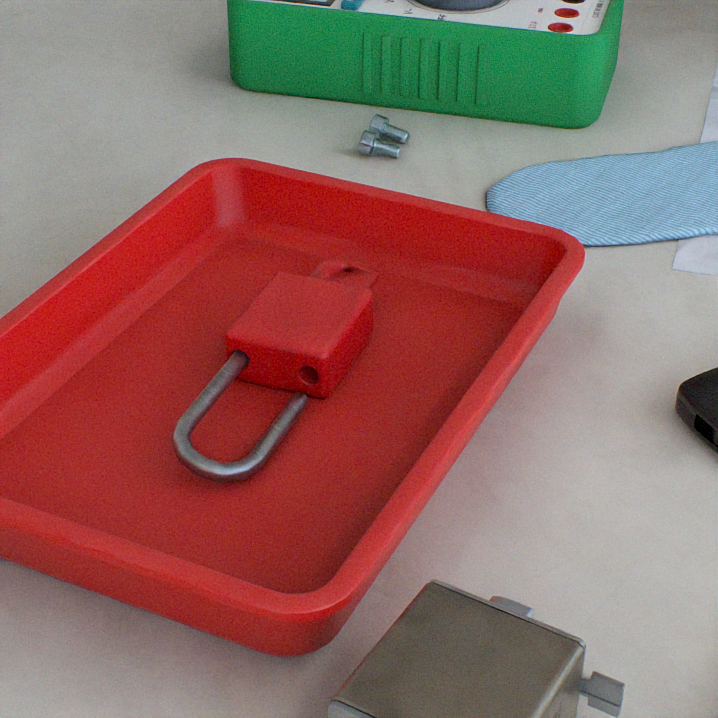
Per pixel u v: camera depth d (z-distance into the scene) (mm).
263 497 438
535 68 648
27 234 579
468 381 489
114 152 641
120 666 385
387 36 658
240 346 478
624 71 719
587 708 374
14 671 384
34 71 716
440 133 659
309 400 479
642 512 439
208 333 513
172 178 621
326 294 497
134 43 747
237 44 684
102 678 382
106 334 510
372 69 670
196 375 491
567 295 543
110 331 511
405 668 345
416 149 645
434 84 666
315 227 562
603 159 630
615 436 470
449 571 417
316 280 504
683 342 517
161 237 539
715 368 480
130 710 373
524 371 501
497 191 605
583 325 526
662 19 778
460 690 340
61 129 661
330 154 641
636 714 372
